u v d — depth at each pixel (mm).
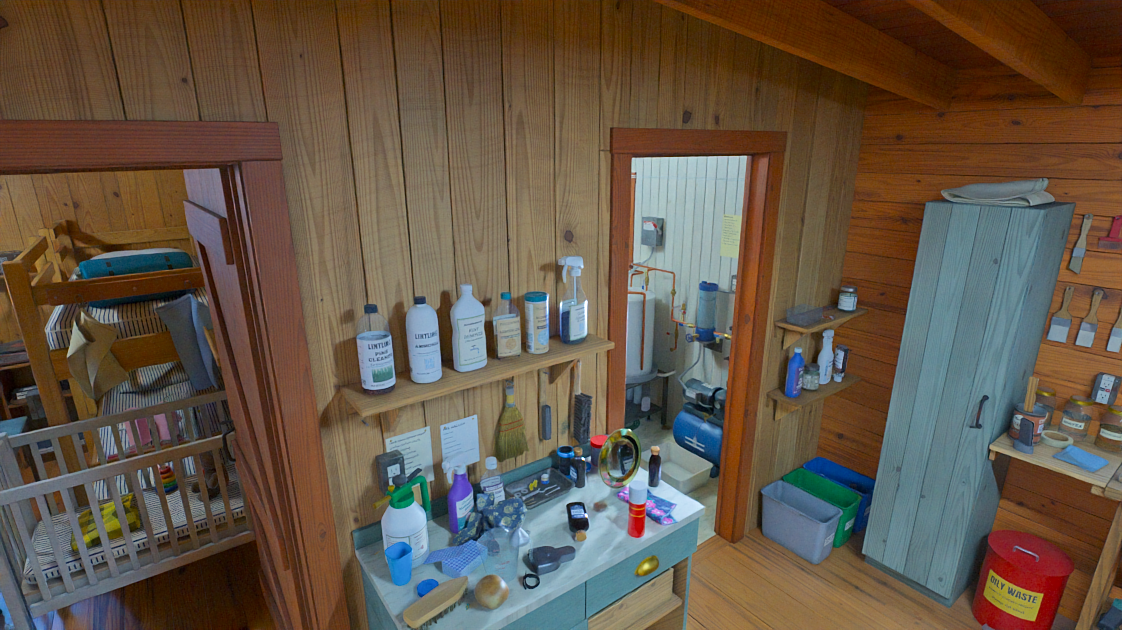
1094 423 2301
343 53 1355
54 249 3893
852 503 3000
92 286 2454
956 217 2222
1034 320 2247
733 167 3490
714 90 2138
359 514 1670
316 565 1606
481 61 1566
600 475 1899
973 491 2348
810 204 2711
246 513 2538
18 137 1041
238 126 1247
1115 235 2132
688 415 3768
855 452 3179
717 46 2094
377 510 1703
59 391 2488
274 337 1397
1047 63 1825
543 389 1953
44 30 1041
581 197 1883
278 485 1635
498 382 1859
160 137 1169
